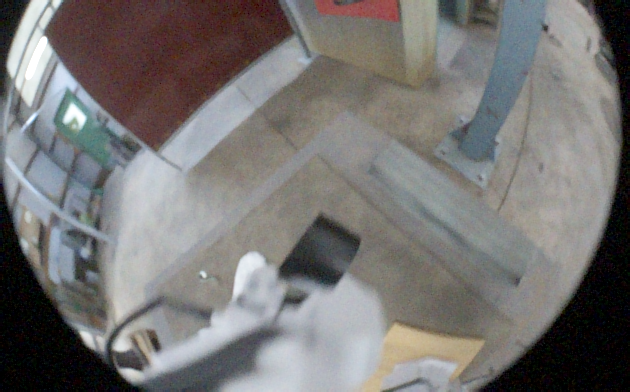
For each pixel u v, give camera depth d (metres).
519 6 0.189
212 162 1.438
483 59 1.018
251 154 1.320
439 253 0.187
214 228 0.347
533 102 0.648
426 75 1.123
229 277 0.259
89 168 2.295
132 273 0.951
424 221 0.199
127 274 0.953
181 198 1.323
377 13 0.844
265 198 0.353
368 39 1.147
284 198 0.330
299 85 1.612
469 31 1.253
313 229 0.120
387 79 1.272
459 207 0.174
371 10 0.858
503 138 0.680
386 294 0.176
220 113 1.868
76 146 1.928
